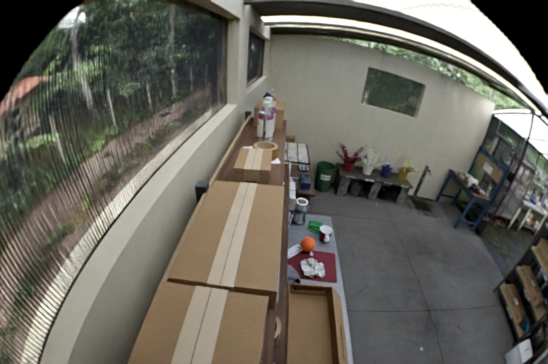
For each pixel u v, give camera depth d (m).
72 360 0.221
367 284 2.454
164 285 0.307
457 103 2.703
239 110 1.274
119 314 0.361
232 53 0.991
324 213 3.333
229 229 0.490
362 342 1.955
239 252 0.445
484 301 2.297
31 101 0.144
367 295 2.347
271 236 0.485
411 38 1.603
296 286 1.262
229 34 0.914
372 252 2.827
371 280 2.499
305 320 1.192
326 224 1.795
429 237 3.158
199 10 0.533
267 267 0.424
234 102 1.188
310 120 3.290
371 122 3.210
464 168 3.491
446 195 3.883
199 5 0.514
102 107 0.317
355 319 2.132
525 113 1.729
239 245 0.458
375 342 1.954
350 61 2.605
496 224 3.757
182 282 0.394
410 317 2.156
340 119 3.236
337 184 3.696
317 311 1.237
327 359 1.038
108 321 0.325
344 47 2.472
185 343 0.250
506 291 2.172
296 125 3.362
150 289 0.486
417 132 3.204
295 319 1.193
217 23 0.730
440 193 3.858
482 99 2.497
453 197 3.892
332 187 3.902
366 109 3.078
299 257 1.519
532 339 1.594
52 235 0.250
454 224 3.507
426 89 2.684
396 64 2.518
